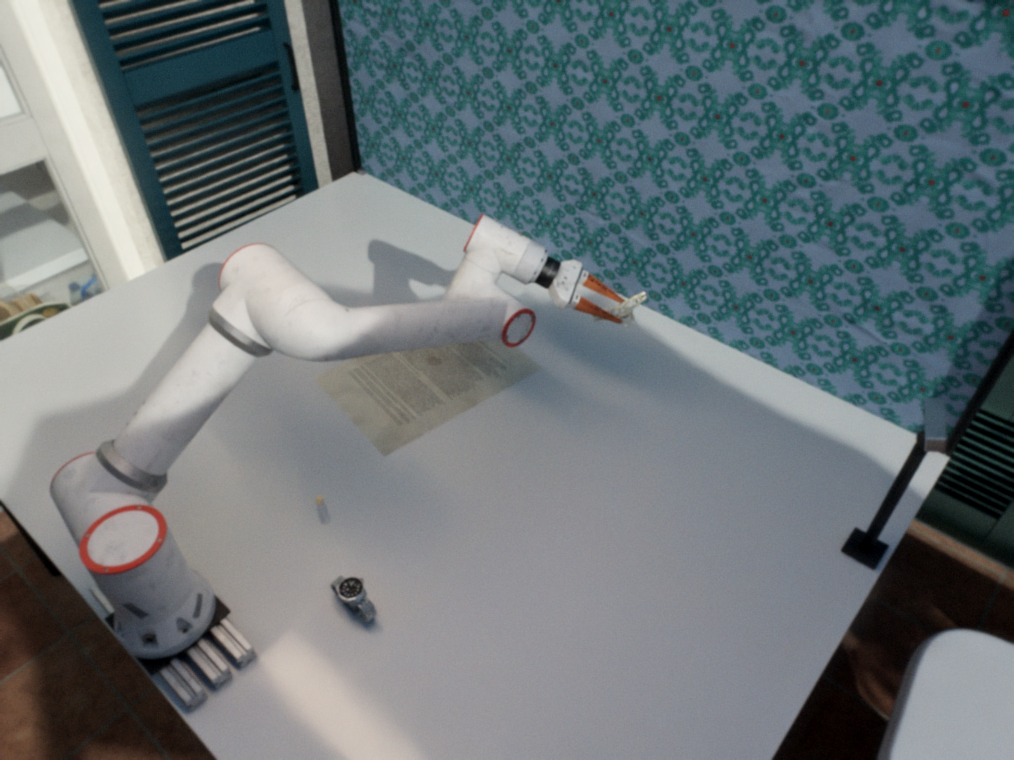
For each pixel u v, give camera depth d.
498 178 1.986
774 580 1.314
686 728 1.134
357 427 1.585
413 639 1.240
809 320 1.583
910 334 1.452
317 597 1.297
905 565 2.169
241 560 1.352
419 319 1.217
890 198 1.346
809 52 1.310
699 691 1.174
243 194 2.402
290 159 2.363
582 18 1.571
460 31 1.812
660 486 1.464
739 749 1.112
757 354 1.718
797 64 1.333
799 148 1.408
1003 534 2.109
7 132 1.944
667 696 1.169
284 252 2.060
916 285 1.396
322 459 1.522
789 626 1.252
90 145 2.079
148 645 1.173
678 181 1.620
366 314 1.157
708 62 1.439
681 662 1.208
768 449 1.531
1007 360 1.339
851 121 1.322
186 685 1.163
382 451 1.535
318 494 1.458
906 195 1.325
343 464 1.512
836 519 1.406
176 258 2.043
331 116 2.525
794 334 1.625
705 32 1.413
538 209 1.946
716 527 1.394
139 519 1.115
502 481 1.476
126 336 1.807
